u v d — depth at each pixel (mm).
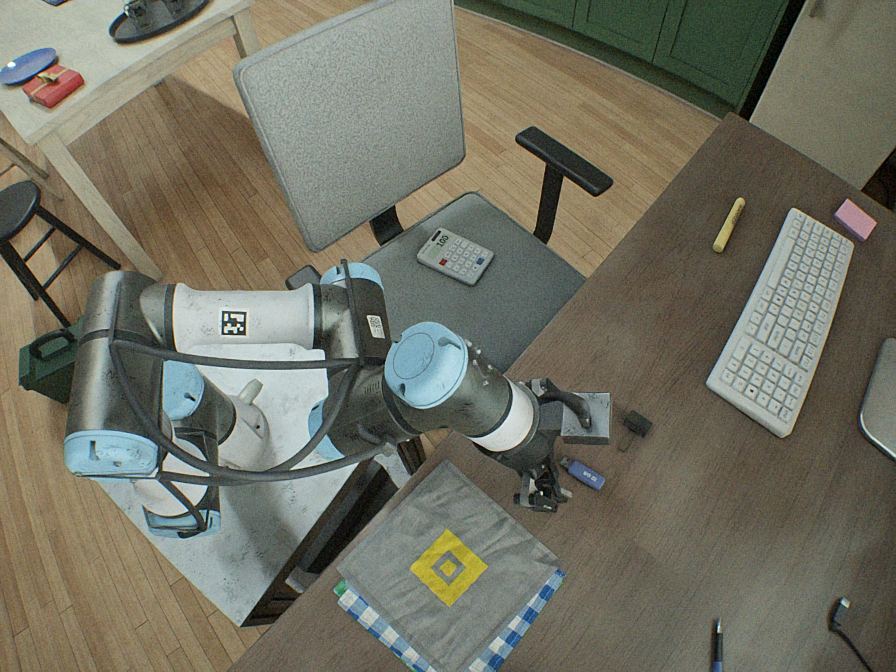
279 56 659
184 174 1940
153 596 1161
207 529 524
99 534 1237
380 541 548
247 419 700
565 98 2091
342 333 425
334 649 494
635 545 540
